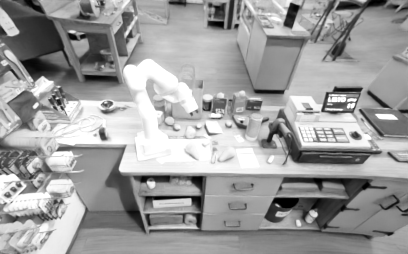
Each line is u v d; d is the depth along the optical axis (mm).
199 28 5641
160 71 1025
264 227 1833
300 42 2990
